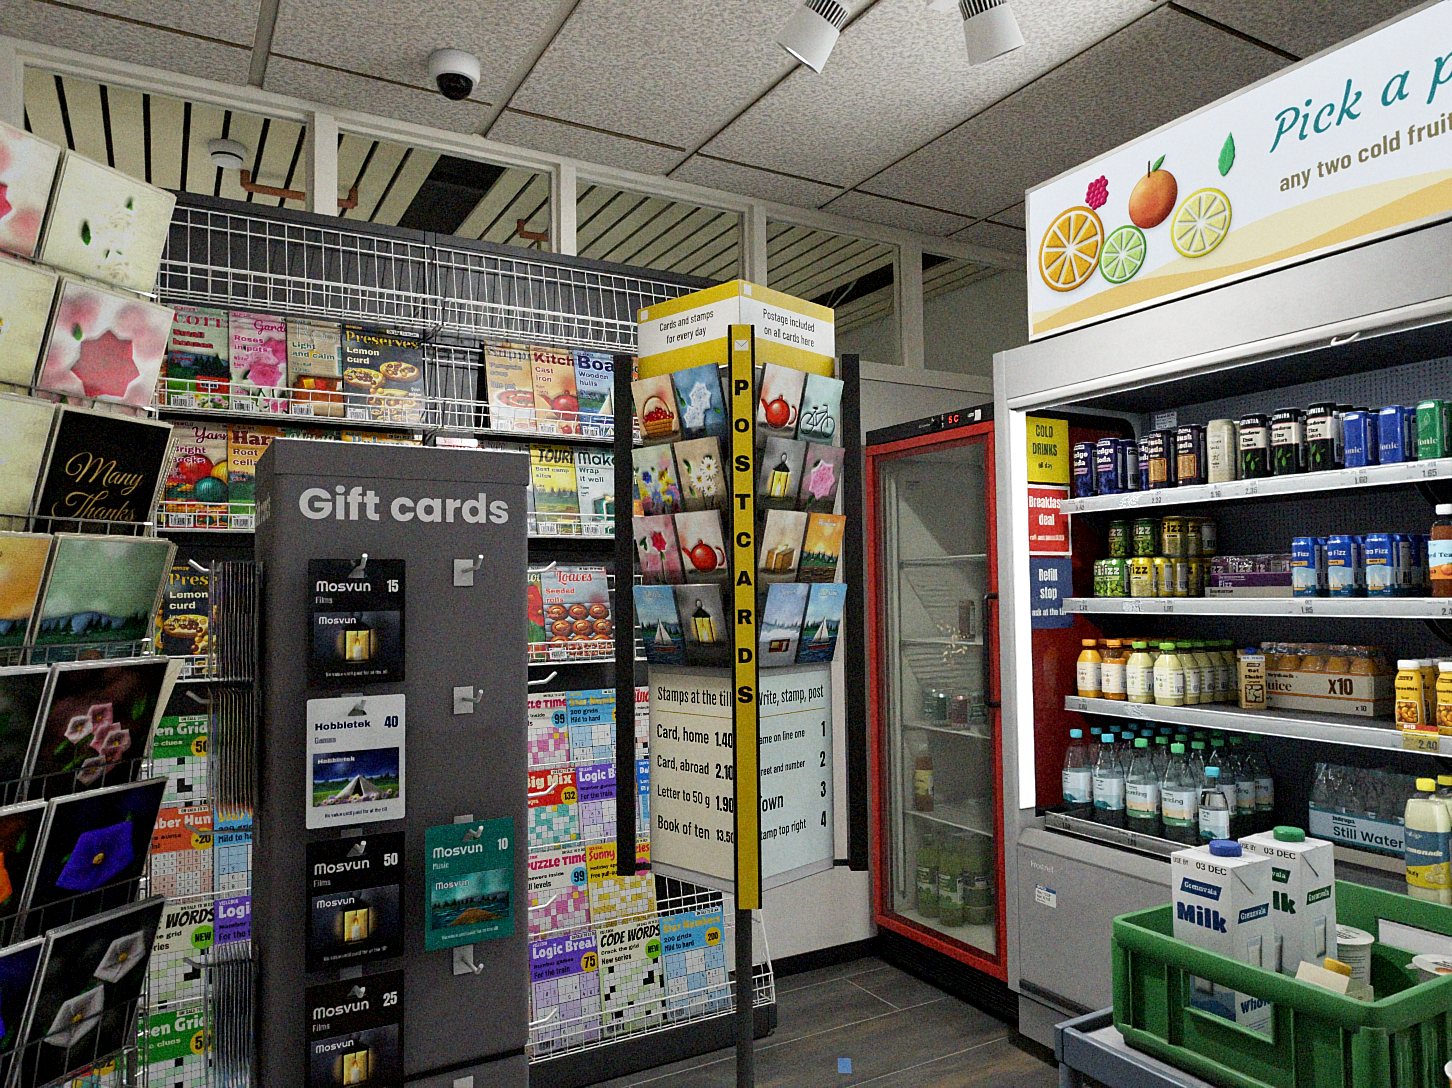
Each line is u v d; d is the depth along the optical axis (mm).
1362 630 2542
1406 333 2158
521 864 1168
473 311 2724
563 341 2905
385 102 2743
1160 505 2803
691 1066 2727
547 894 2731
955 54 2528
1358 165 1987
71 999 1025
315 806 1030
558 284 2993
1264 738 2763
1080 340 2593
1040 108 2822
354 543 1092
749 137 2977
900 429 3367
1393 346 2275
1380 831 2359
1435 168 1867
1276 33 2451
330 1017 1029
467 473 1157
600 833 2878
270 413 2473
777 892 3362
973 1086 2599
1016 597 2796
